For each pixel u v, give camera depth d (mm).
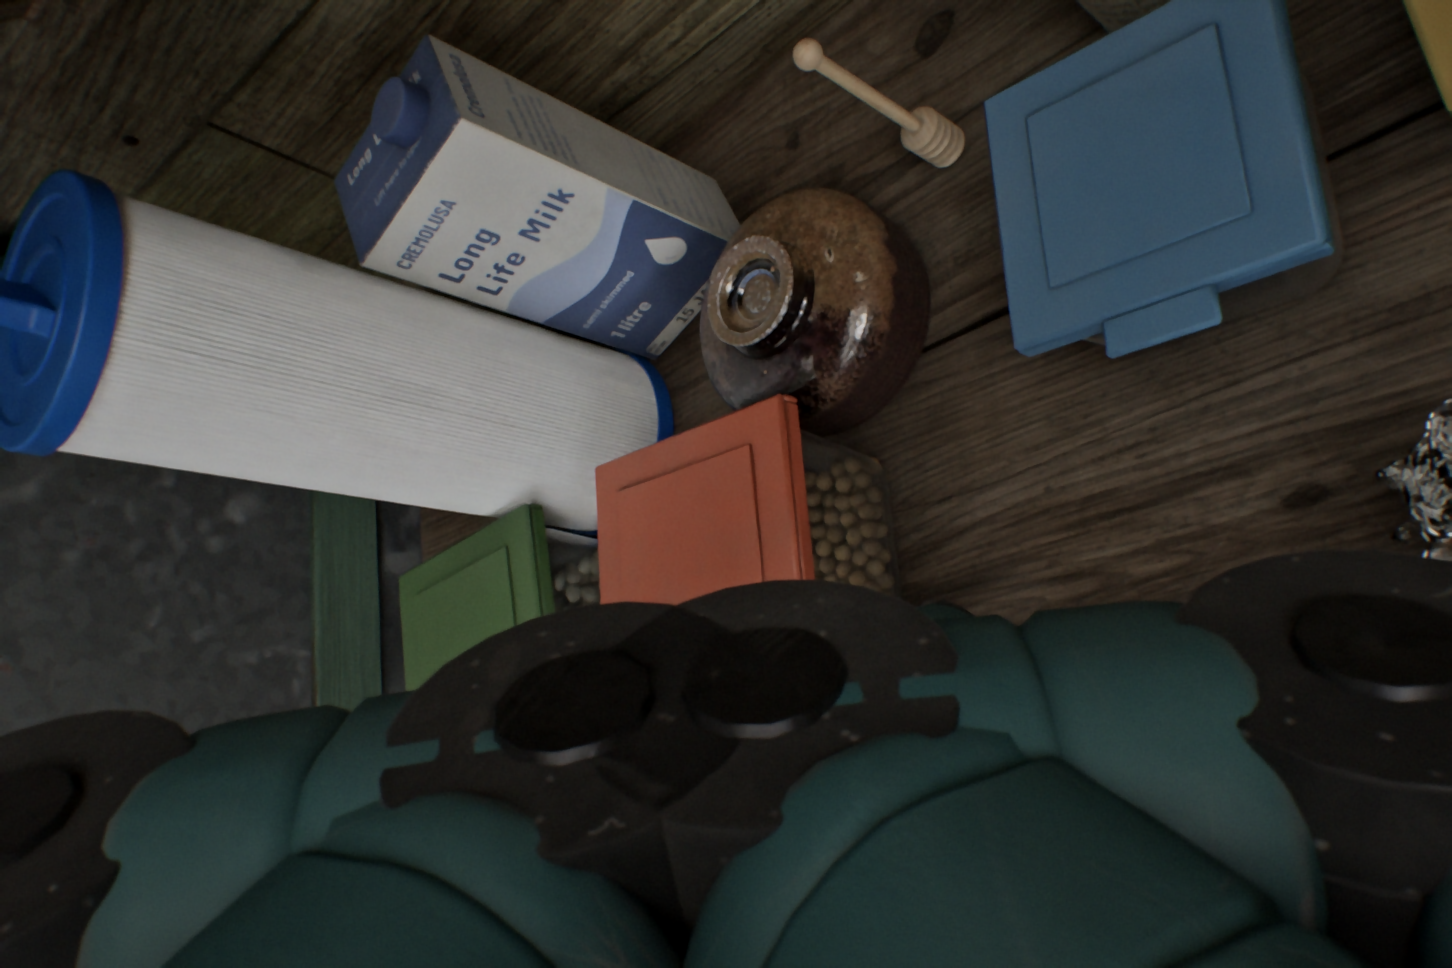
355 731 53
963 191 543
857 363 519
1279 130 379
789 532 468
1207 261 389
